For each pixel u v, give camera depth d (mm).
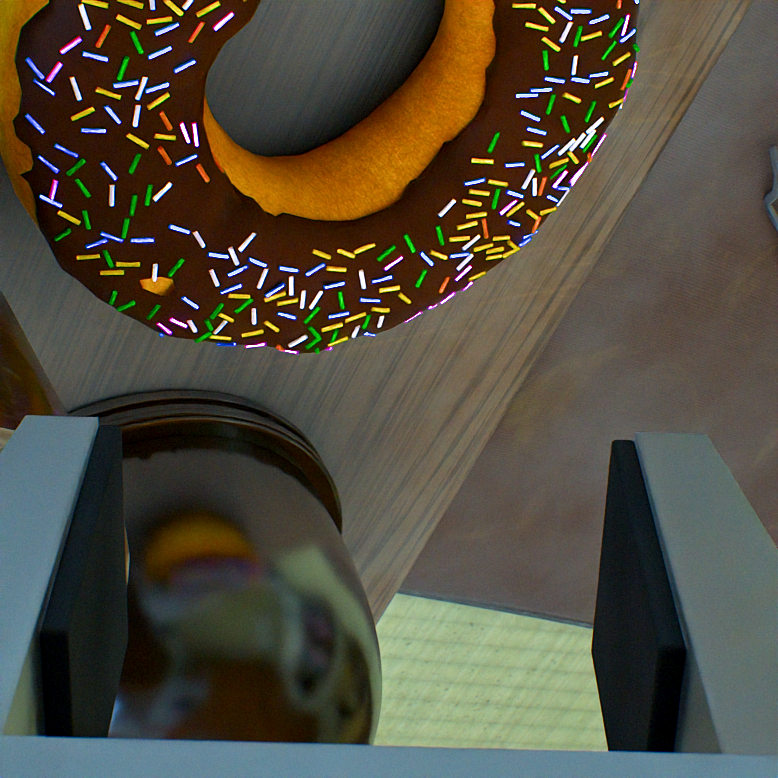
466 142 307
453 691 1041
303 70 318
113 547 162
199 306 300
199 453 346
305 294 307
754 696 129
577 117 309
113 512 161
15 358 258
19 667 129
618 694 157
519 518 867
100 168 276
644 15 340
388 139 312
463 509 844
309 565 338
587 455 859
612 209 368
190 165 281
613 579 162
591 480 872
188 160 280
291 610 329
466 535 859
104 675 158
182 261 291
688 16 344
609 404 845
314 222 303
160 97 270
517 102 304
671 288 821
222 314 303
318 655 329
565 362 816
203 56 272
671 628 139
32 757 92
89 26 261
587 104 308
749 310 852
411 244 310
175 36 265
